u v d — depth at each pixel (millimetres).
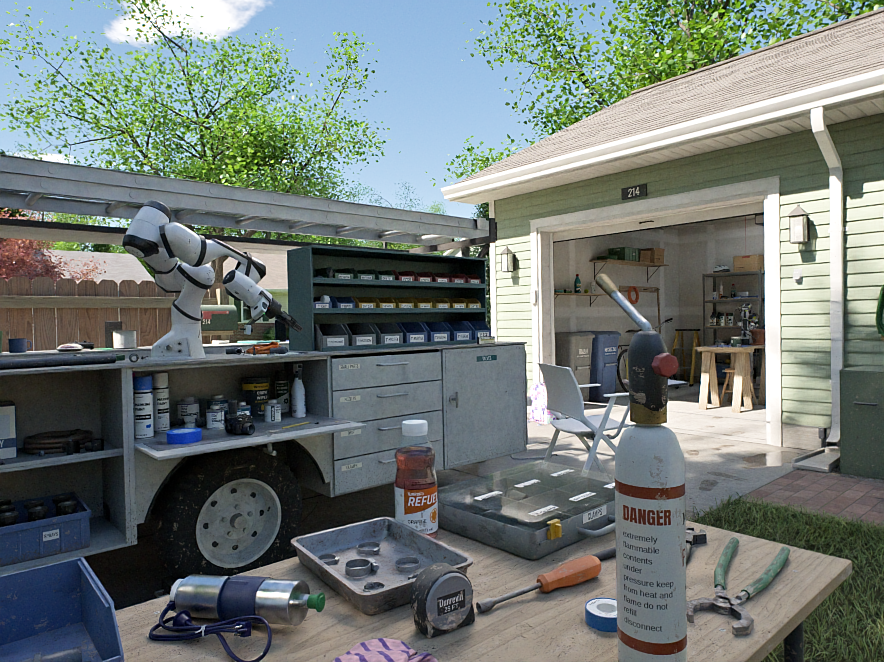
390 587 764
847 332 4685
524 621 741
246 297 2300
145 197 2496
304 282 2889
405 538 982
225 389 2814
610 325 8925
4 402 2171
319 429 2383
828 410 4795
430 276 3380
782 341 5041
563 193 6682
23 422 2297
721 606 748
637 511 613
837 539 2955
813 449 4887
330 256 3172
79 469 2421
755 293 9368
